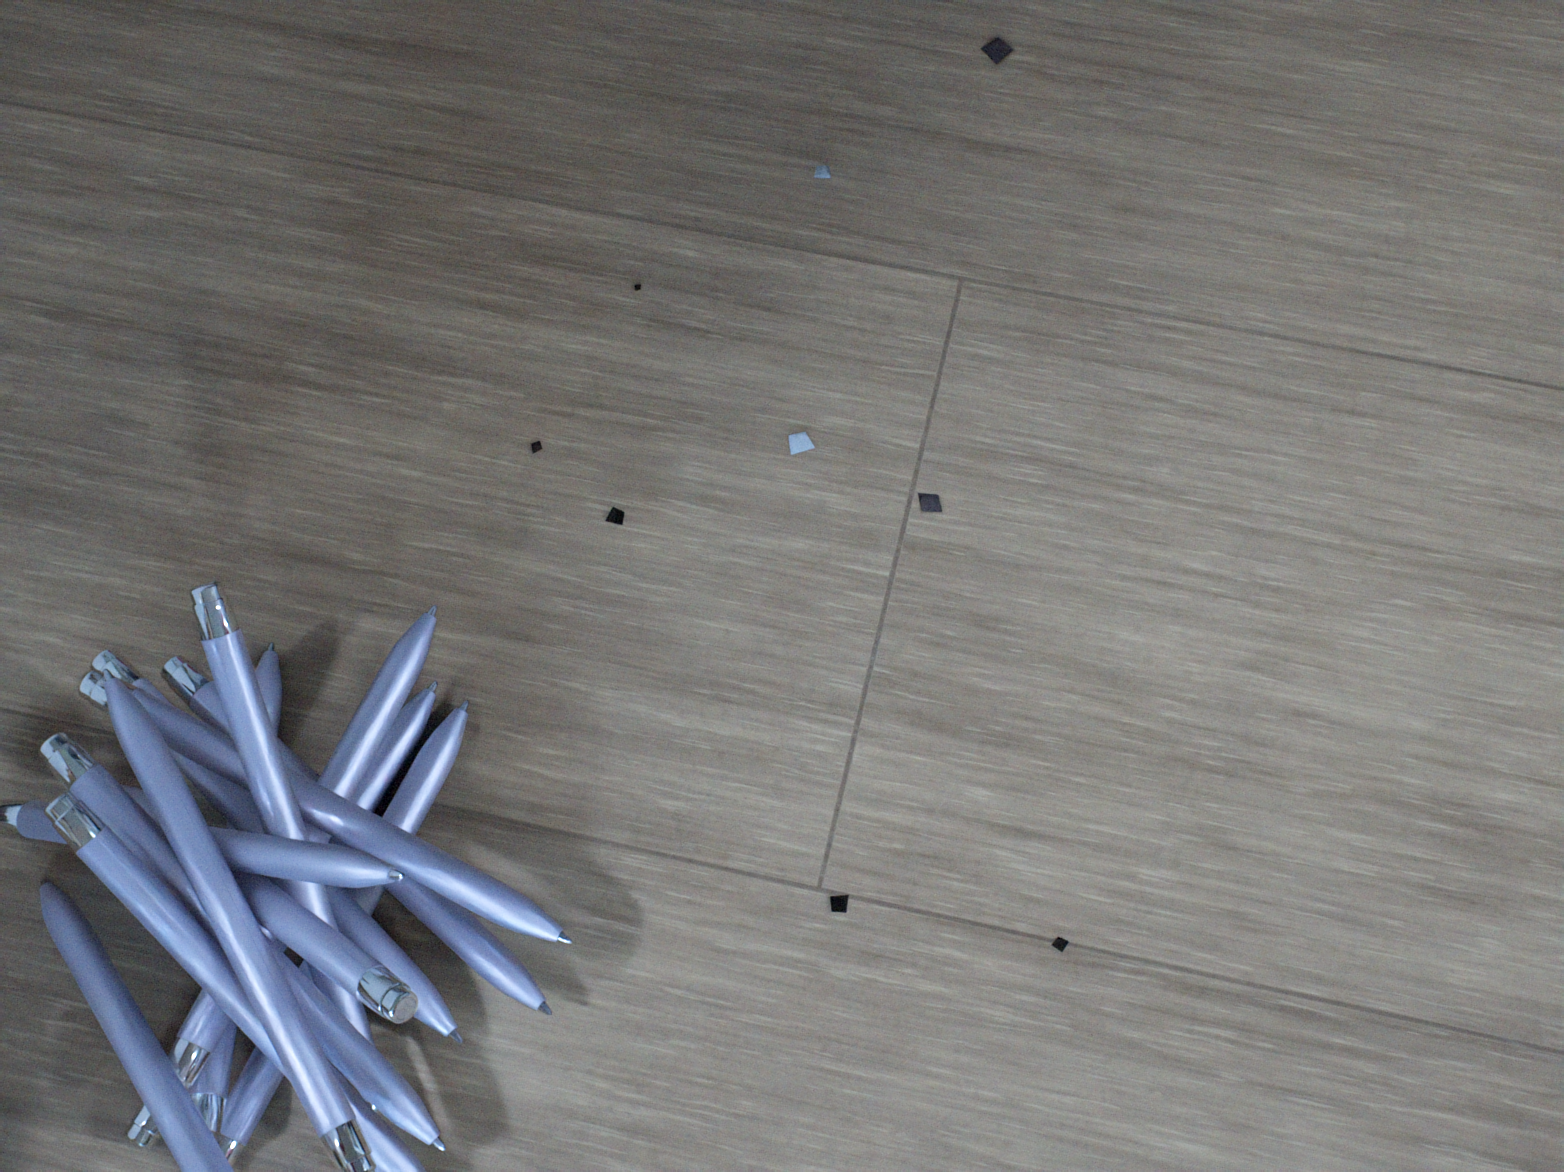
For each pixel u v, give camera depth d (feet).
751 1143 1.809
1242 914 1.866
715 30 2.228
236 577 2.019
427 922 1.837
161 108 2.217
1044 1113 1.809
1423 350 2.062
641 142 2.181
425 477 2.050
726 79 2.205
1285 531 1.997
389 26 2.245
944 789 1.917
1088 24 2.214
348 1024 1.760
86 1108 1.840
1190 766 1.917
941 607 1.982
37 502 2.055
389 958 1.823
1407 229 2.111
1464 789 1.900
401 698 1.876
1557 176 2.128
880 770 1.926
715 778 1.929
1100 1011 1.839
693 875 1.896
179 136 2.204
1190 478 2.021
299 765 1.881
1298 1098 1.806
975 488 2.025
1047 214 2.132
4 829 1.903
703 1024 1.847
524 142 2.186
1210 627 1.965
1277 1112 1.803
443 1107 1.829
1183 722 1.932
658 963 1.868
